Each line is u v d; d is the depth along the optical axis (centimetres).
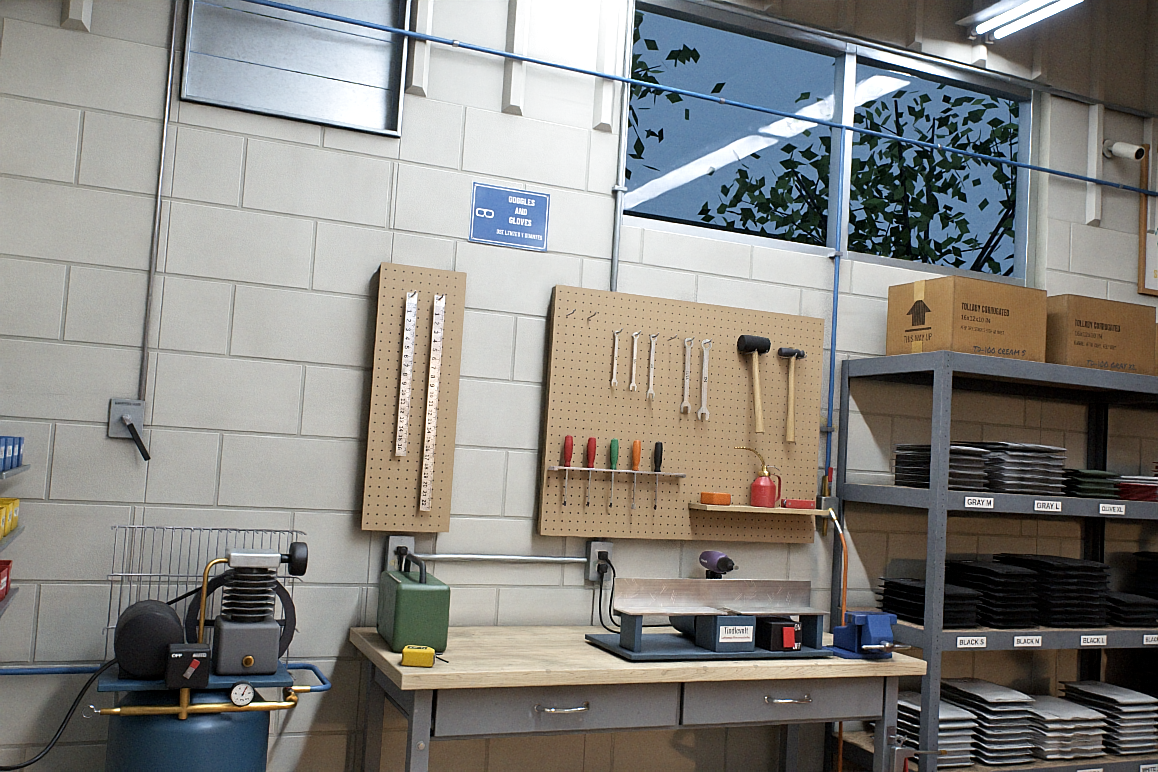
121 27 281.2
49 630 269.4
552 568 323.2
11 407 267.8
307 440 296.1
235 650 251.0
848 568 365.8
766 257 357.2
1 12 270.3
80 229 275.4
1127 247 423.7
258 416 291.2
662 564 337.9
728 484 341.5
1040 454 342.3
